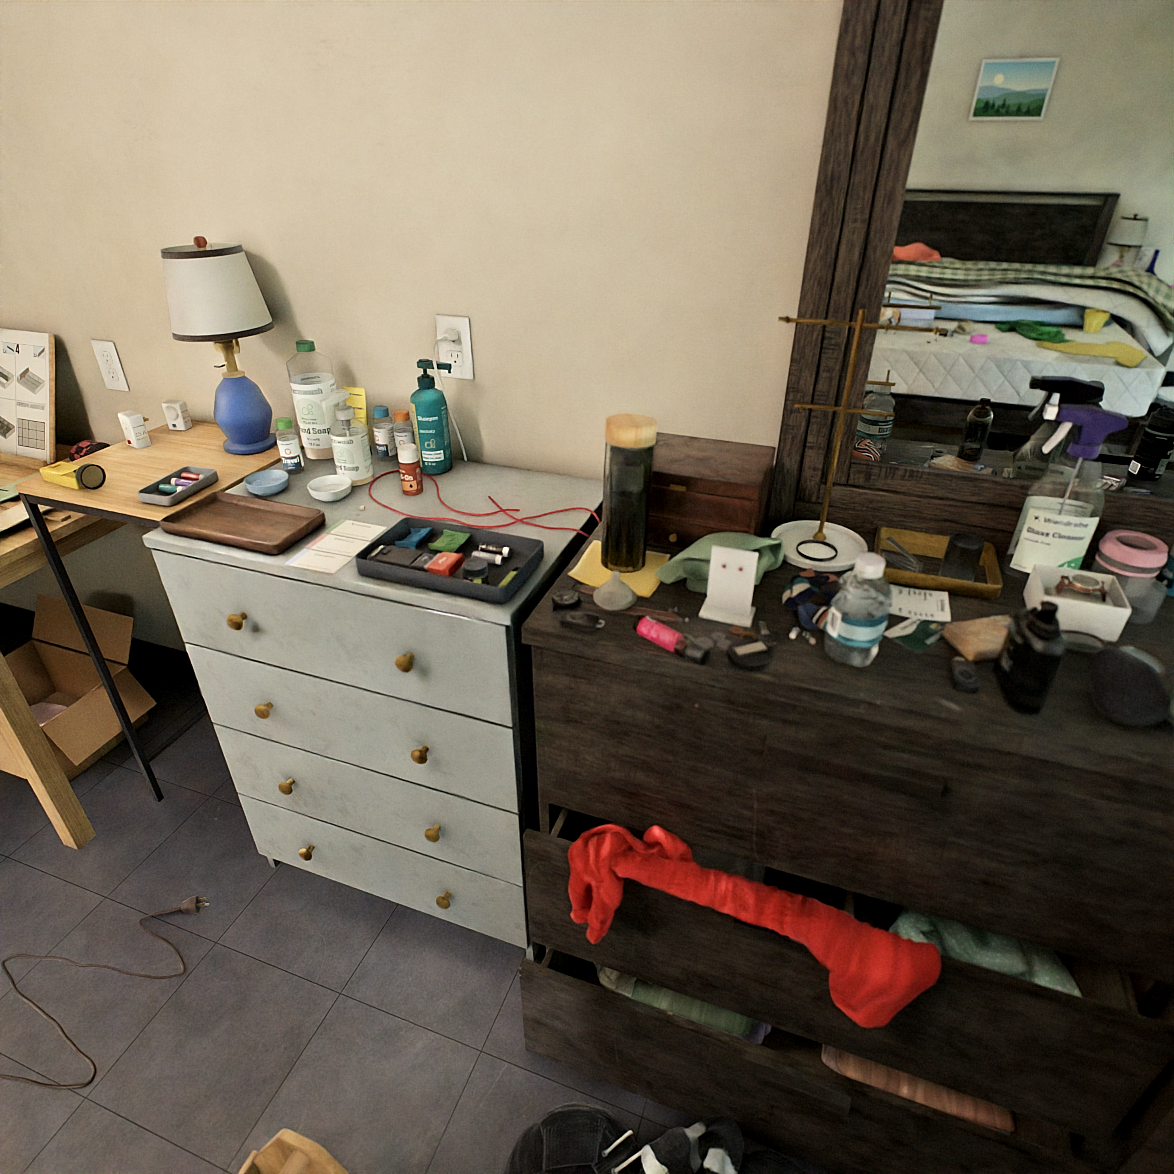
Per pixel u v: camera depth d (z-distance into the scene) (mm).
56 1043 1352
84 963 1482
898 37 893
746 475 1095
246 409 1472
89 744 1864
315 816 1464
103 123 1410
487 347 1364
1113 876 840
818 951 908
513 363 1362
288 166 1323
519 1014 1396
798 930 928
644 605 1034
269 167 1337
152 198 1455
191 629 1294
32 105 1445
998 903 918
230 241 1442
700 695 938
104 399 1785
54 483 1392
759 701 911
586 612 1019
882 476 1171
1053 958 1067
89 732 1872
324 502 1320
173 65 1304
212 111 1321
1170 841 793
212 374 1627
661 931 1080
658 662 940
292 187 1341
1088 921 883
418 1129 1236
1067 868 856
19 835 1751
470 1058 1330
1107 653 854
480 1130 1234
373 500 1327
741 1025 1257
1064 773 814
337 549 1171
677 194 1127
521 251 1253
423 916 1570
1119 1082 908
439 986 1442
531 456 1448
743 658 912
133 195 1467
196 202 1425
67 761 1876
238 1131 1233
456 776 1240
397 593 1071
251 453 1514
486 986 1442
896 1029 1006
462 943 1518
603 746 1023
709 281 1173
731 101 1044
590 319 1271
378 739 1264
